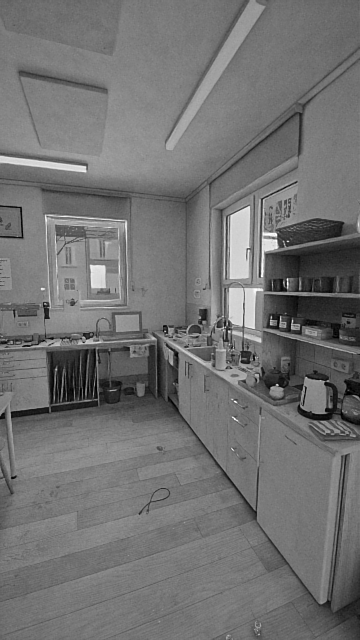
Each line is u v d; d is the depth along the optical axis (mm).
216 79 1695
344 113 1657
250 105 2050
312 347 1983
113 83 1819
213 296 3578
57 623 1245
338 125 1701
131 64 1659
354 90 1584
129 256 4080
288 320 1815
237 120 2242
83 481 2219
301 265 2045
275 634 1204
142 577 1465
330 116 1753
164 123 2287
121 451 2638
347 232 1685
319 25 1388
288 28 1410
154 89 1881
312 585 1325
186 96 1954
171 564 1539
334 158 1744
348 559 1271
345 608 1301
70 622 1250
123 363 4224
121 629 1227
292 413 1502
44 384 3340
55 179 3471
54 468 2377
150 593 1385
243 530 1762
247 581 1444
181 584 1430
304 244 1596
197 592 1390
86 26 1365
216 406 2292
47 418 3298
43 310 3760
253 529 1769
